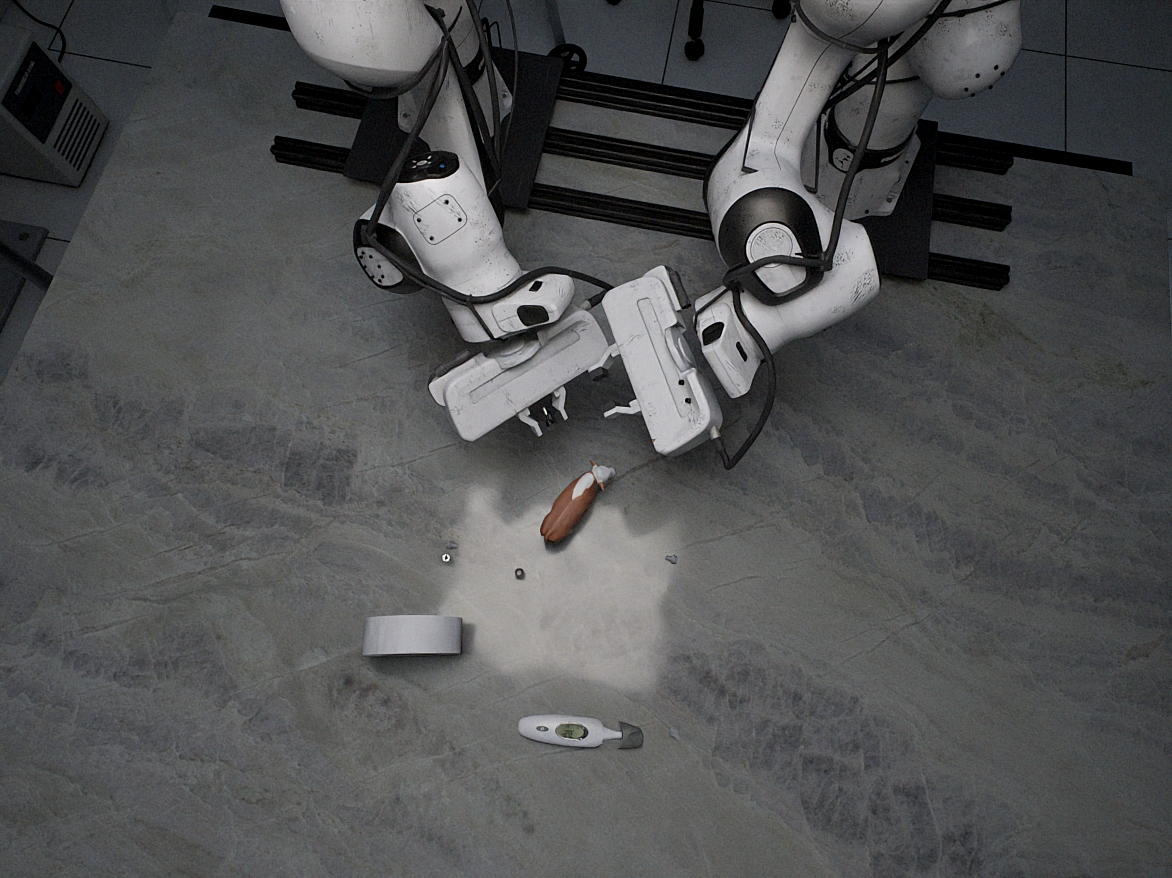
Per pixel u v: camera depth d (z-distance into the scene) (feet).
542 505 3.392
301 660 3.167
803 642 3.235
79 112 6.548
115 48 7.237
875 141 3.275
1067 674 3.220
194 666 3.151
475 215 2.302
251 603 3.233
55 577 3.249
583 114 4.053
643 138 4.015
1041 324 3.728
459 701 3.131
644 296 2.656
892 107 3.094
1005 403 3.595
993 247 3.856
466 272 2.368
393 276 2.483
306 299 3.680
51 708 3.090
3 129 6.020
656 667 3.190
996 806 3.057
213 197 3.843
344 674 3.153
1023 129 7.191
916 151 3.848
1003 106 7.268
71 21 7.320
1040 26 7.577
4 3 7.300
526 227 3.832
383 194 2.261
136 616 3.207
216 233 3.780
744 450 2.475
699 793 3.045
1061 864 2.999
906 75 3.041
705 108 3.961
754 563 3.334
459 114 2.422
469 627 3.222
